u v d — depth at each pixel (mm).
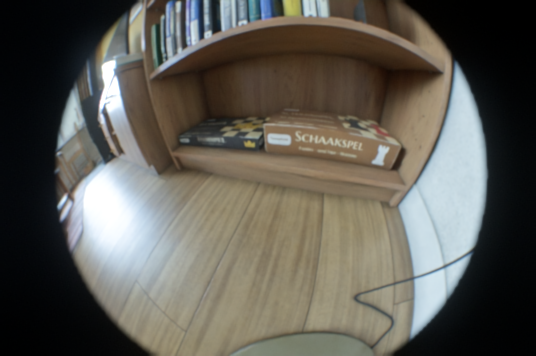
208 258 221
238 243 251
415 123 180
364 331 74
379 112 356
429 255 98
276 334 107
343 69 316
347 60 289
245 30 141
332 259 209
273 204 331
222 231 274
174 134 414
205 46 173
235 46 221
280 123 301
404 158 237
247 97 489
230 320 125
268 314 139
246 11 123
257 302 157
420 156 172
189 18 125
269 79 419
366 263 185
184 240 248
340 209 301
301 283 181
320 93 401
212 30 153
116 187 401
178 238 250
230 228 280
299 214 302
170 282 162
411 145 205
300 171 303
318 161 315
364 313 105
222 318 126
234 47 228
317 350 66
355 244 224
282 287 179
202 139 397
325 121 313
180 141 442
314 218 290
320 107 434
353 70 304
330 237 248
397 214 253
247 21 140
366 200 311
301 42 212
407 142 222
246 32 148
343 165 298
